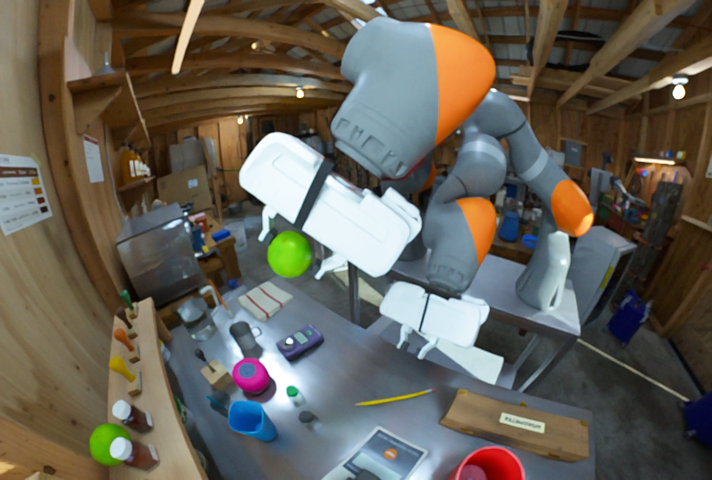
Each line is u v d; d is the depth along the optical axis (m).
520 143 0.446
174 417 0.146
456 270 0.348
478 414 0.232
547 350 0.993
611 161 1.184
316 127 6.111
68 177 0.221
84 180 0.272
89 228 0.281
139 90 1.110
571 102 1.887
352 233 0.234
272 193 0.219
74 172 0.218
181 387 0.299
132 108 0.475
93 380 0.143
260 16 1.761
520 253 1.104
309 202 0.216
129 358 0.194
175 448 0.105
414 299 0.388
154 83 1.214
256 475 0.164
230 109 3.511
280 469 0.185
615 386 0.426
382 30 0.147
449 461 0.184
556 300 0.505
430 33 0.132
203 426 0.228
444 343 1.120
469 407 0.252
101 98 0.245
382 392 0.361
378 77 0.163
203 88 3.750
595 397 0.464
